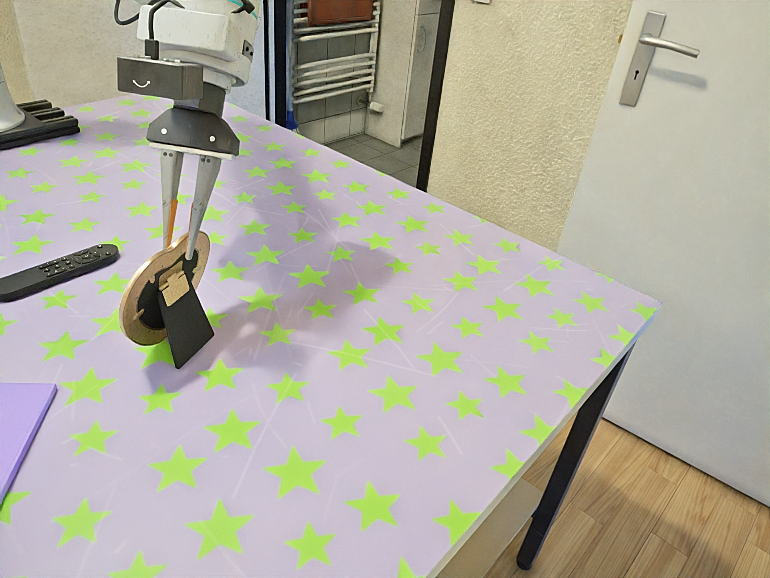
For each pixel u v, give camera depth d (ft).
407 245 3.223
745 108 3.947
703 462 5.275
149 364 2.293
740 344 4.631
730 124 4.042
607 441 5.541
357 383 2.319
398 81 10.413
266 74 8.166
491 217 6.356
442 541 1.797
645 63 4.197
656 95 4.259
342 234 3.252
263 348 2.433
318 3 8.773
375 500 1.893
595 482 5.136
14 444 1.887
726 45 3.863
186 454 1.967
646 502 5.010
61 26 5.923
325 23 9.034
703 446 5.208
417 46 9.965
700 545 4.712
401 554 1.749
